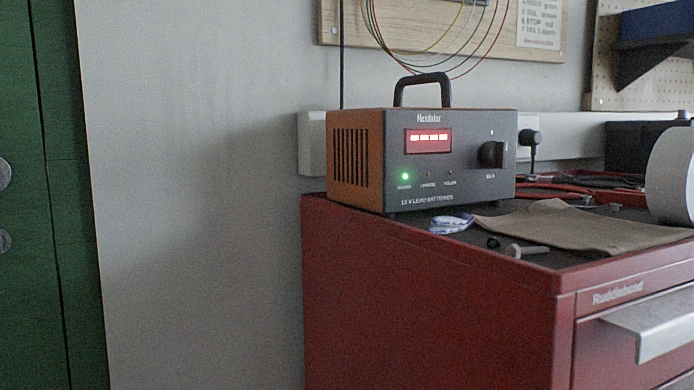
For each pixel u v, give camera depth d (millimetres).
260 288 747
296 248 769
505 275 373
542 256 411
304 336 759
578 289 345
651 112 1221
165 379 692
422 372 483
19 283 604
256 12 688
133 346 664
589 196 648
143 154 638
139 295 659
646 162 983
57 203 613
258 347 759
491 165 600
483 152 601
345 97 778
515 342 370
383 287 535
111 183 623
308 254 717
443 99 589
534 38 949
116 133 619
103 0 592
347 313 619
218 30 665
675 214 503
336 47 758
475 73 910
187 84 654
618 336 380
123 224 637
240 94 692
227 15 669
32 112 588
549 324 341
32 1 573
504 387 384
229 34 673
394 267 512
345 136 604
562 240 446
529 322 356
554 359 341
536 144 896
